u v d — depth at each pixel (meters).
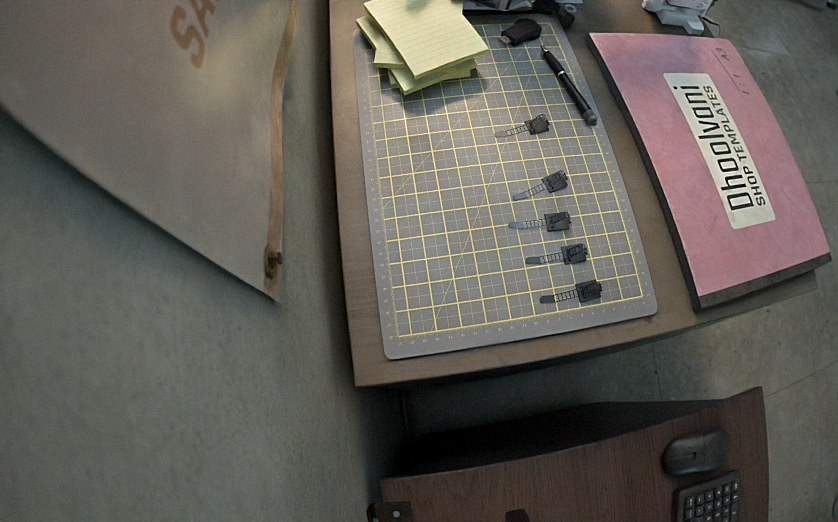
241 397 0.210
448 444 0.865
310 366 0.357
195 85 0.175
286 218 0.349
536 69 0.535
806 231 0.450
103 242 0.116
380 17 0.508
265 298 0.274
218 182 0.199
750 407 0.509
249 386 0.224
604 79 0.535
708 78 0.520
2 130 0.067
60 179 0.095
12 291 0.072
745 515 0.461
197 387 0.167
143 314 0.136
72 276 0.099
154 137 0.142
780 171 0.476
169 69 0.150
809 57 1.681
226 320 0.209
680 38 0.542
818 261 0.438
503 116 0.514
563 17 0.545
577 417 0.916
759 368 1.229
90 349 0.103
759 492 0.469
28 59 0.069
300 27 0.467
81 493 0.081
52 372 0.083
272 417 0.248
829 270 1.317
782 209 0.460
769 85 1.586
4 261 0.070
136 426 0.118
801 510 1.045
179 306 0.164
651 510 0.479
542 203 0.481
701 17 0.566
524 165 0.495
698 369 1.244
